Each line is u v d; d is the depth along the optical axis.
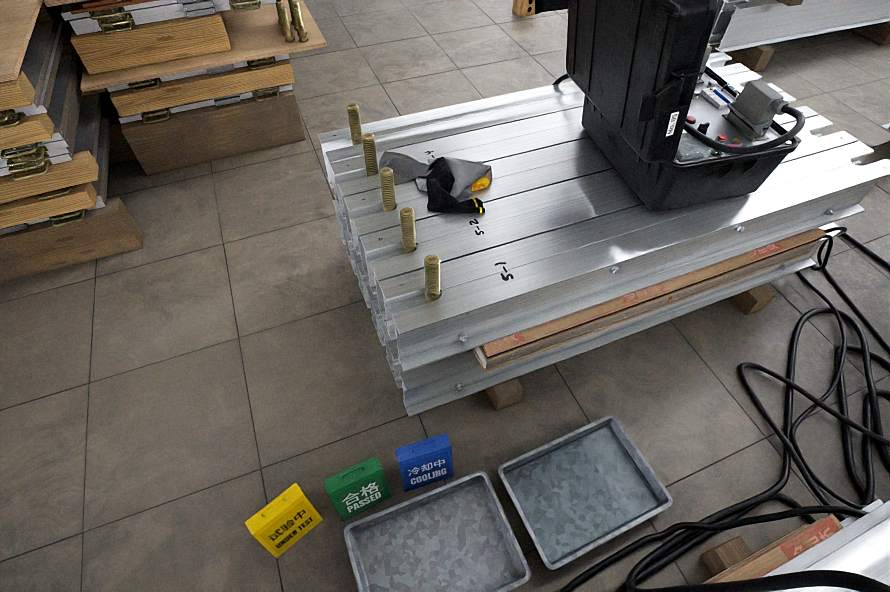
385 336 1.393
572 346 1.580
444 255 1.213
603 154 1.482
